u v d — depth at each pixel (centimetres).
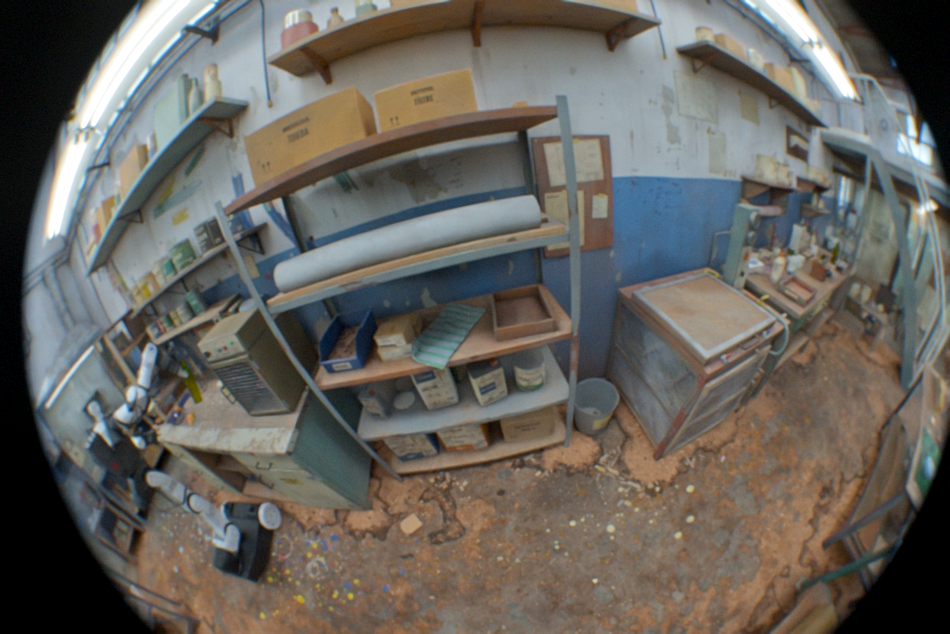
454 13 56.6
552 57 82.1
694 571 62.2
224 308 96.4
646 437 143.0
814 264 108.4
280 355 99.5
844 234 176.2
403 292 132.0
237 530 75.8
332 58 63.9
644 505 107.1
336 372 99.9
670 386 120.6
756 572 40.3
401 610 70.9
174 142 42.3
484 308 125.3
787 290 103.0
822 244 187.3
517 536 109.1
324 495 105.5
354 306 130.7
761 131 102.8
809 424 91.1
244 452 77.5
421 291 133.5
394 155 97.5
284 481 95.2
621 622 53.1
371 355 107.1
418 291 133.2
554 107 58.4
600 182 117.2
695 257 152.4
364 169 97.7
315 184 95.4
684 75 85.4
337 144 60.1
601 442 150.7
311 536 104.4
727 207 134.9
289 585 68.0
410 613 69.8
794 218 151.1
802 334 138.8
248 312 87.1
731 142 108.8
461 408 127.4
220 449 75.7
